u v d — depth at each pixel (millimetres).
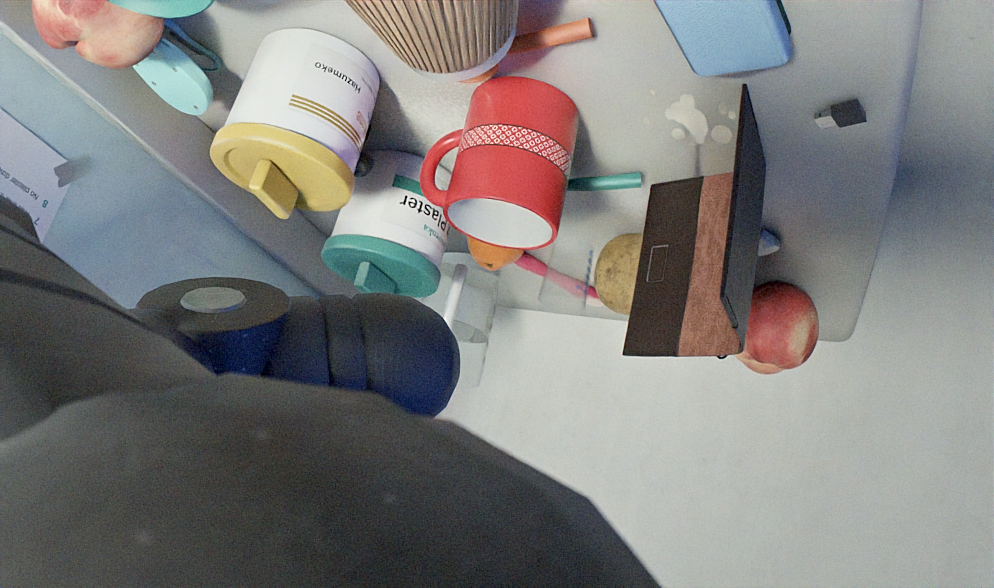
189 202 781
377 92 591
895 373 609
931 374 582
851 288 565
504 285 871
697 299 482
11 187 623
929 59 715
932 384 577
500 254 682
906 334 618
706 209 508
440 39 369
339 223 681
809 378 670
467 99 565
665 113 480
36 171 641
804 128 426
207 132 773
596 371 826
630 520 718
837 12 335
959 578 469
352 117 546
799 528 604
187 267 782
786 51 347
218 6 578
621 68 461
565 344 865
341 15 532
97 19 517
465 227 545
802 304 569
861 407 619
